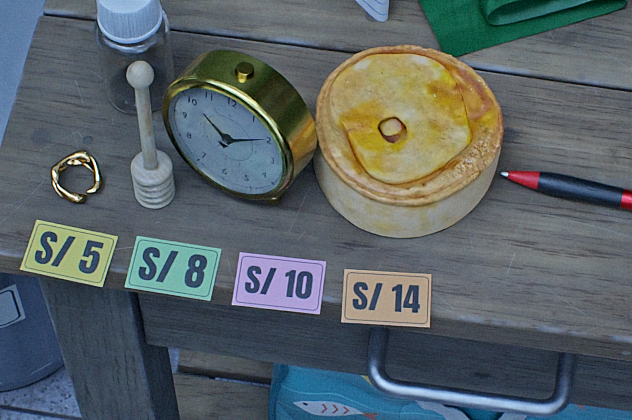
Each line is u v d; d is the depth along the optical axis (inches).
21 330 56.64
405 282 30.81
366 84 31.65
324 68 33.19
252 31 33.63
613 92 32.96
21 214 31.53
